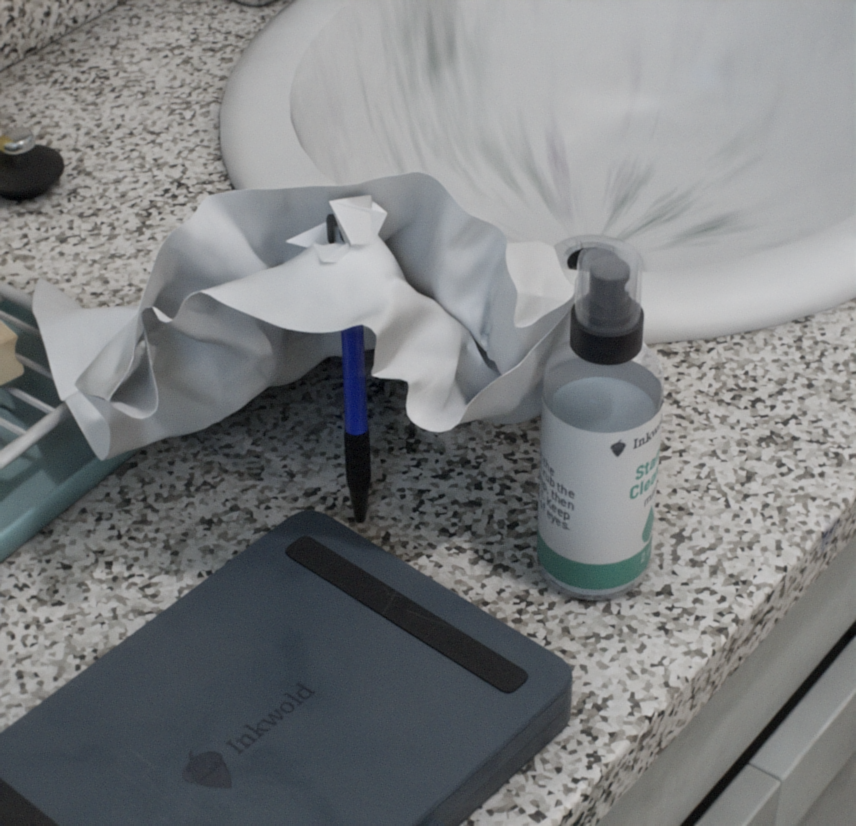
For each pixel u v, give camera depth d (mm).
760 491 791
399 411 829
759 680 835
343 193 690
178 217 936
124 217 937
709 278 874
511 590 751
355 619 708
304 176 936
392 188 696
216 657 694
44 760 658
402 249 731
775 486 793
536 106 1204
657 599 747
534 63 1197
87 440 812
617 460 700
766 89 1210
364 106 1099
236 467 804
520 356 704
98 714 674
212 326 672
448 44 1150
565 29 1200
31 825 636
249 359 696
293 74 1010
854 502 793
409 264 731
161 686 684
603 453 698
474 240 702
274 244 716
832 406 830
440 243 703
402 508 785
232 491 793
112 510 785
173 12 1086
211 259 693
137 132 993
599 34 1209
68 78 1034
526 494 791
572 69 1210
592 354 683
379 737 667
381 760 659
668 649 728
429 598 716
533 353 699
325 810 643
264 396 837
